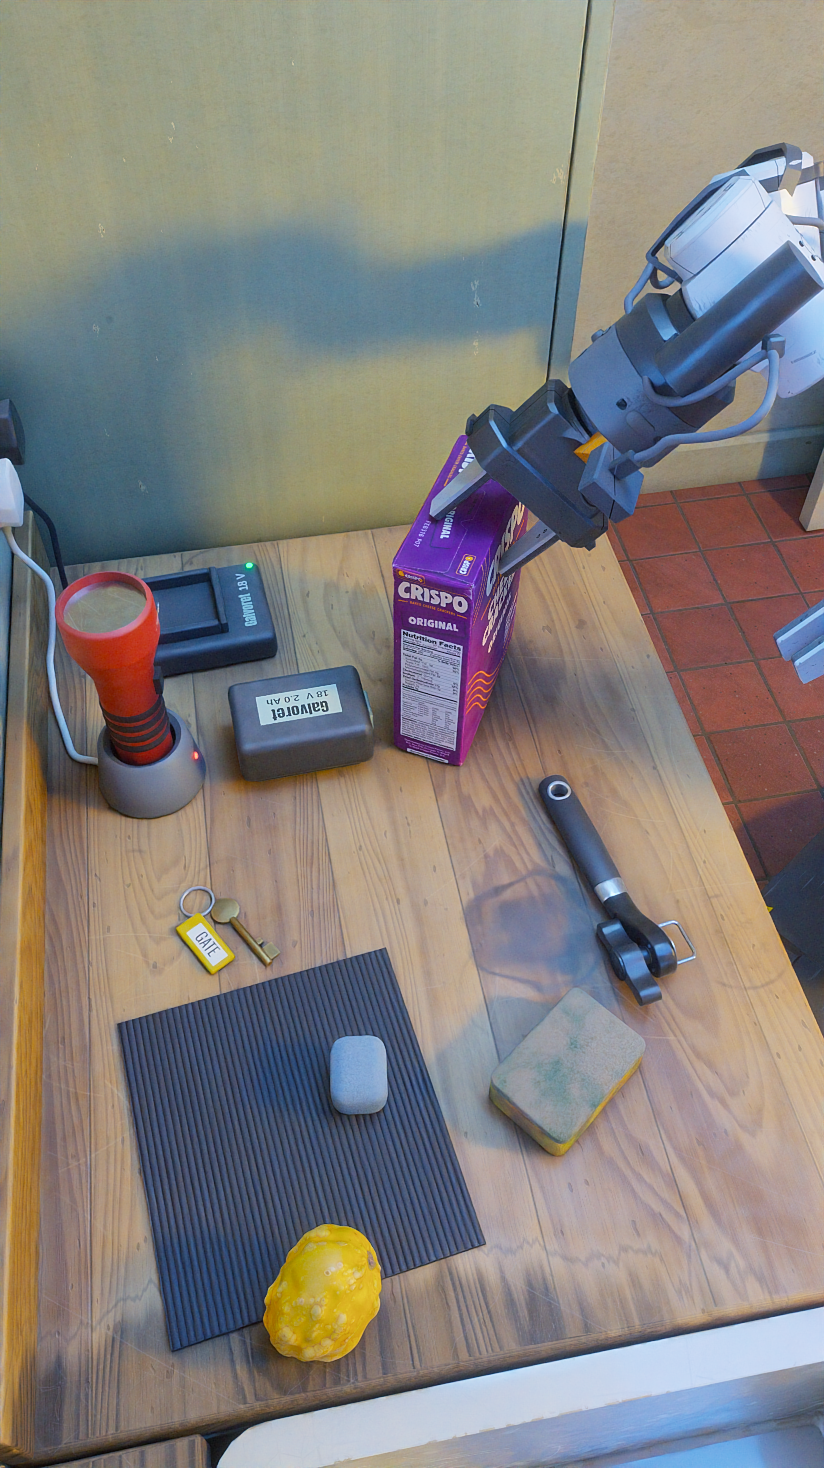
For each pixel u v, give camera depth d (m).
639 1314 0.711
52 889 0.898
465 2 0.813
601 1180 0.761
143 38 0.794
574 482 0.790
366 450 1.092
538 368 1.056
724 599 2.366
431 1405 0.692
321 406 1.046
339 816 0.940
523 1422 0.687
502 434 0.779
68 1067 0.809
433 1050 0.816
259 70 0.822
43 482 1.056
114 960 0.860
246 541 1.152
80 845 0.923
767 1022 0.829
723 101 1.943
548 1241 0.737
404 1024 0.825
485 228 0.943
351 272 0.951
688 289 0.697
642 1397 0.695
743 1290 0.720
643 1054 0.814
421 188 0.908
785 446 2.536
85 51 0.794
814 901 1.727
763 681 2.228
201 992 0.844
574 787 0.958
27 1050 0.771
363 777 0.965
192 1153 0.768
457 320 1.003
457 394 1.062
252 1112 0.785
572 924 0.878
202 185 0.876
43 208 0.869
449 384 1.052
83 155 0.845
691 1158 0.770
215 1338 0.703
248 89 0.831
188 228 0.899
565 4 0.826
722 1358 0.708
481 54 0.841
